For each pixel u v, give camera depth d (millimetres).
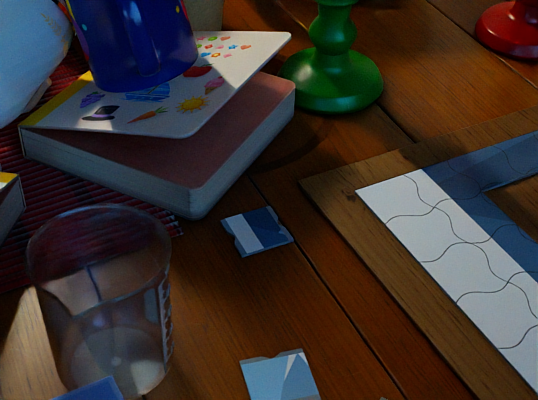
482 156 651
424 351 518
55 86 720
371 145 671
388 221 595
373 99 708
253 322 533
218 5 766
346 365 509
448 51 777
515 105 714
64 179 630
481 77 746
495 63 763
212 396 491
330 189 623
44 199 614
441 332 524
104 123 595
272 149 665
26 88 617
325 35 685
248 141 630
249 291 552
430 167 641
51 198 614
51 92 713
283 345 520
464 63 762
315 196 617
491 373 501
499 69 756
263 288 555
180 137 558
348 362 510
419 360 513
